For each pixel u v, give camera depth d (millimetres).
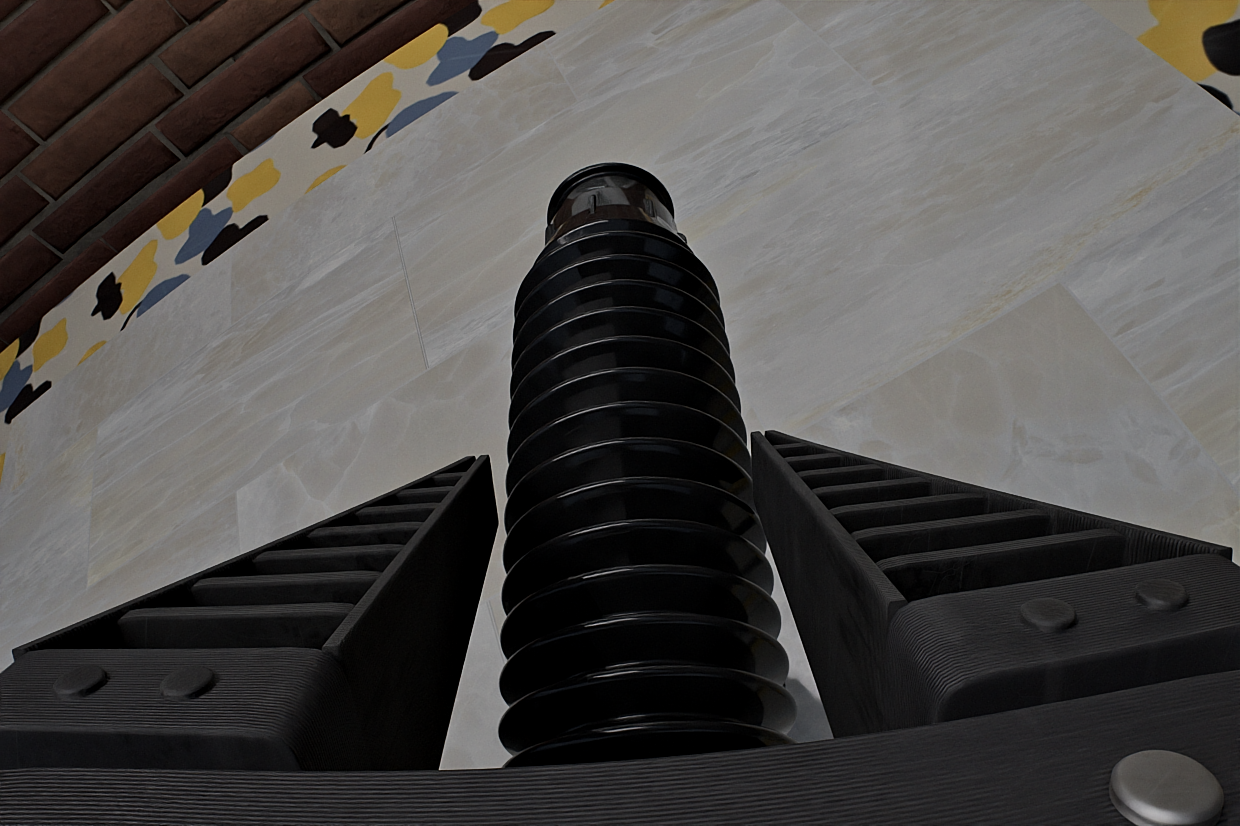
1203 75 402
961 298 394
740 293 446
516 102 616
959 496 92
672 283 173
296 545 98
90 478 604
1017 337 373
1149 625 56
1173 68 411
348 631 67
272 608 74
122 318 708
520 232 537
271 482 513
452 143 621
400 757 76
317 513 484
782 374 412
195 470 551
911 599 75
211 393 587
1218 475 306
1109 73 426
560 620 125
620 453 137
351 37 853
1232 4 417
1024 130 429
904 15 510
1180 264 356
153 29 754
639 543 127
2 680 59
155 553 527
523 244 530
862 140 468
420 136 645
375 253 588
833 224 446
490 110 624
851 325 410
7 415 723
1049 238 391
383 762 71
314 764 56
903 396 381
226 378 588
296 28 817
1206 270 350
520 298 185
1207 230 359
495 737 372
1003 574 74
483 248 544
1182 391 329
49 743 53
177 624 74
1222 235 354
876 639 69
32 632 543
